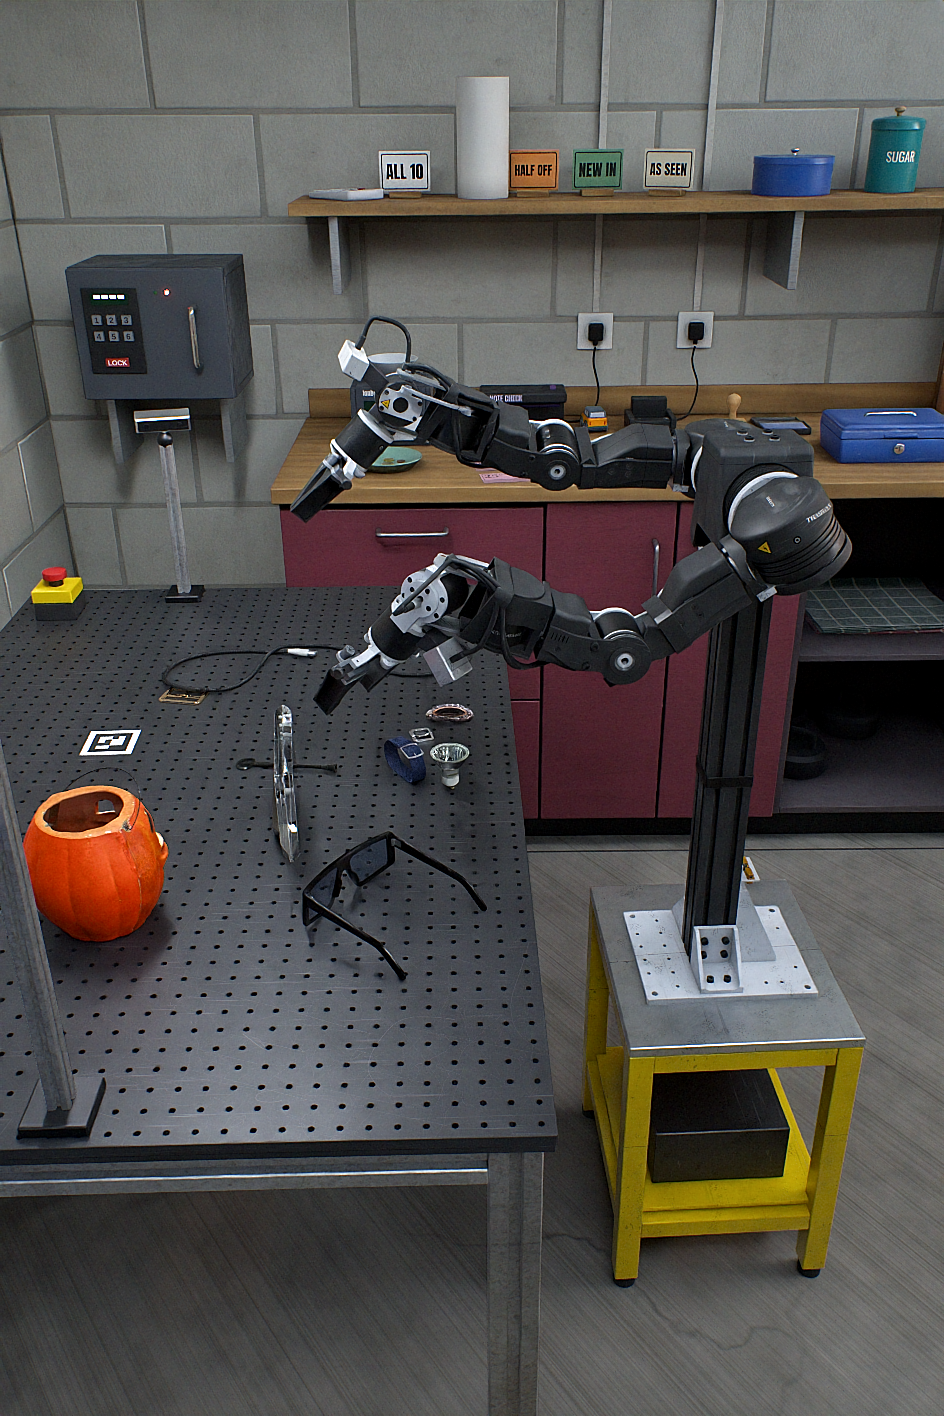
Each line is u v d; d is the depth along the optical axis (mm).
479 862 1386
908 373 2903
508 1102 1056
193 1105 1054
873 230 2755
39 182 2702
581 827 2866
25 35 2571
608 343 2855
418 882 1351
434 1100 1056
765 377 2905
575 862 2775
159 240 2758
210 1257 1834
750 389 2897
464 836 1436
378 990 1189
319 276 2795
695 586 1271
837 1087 1618
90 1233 1876
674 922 1789
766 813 2767
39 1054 1006
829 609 2849
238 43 2578
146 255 2745
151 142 2665
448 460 2569
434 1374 1664
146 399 2922
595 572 2493
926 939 2511
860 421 2504
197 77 2607
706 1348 1695
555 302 2824
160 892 1279
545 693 2622
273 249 2768
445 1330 1722
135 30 2567
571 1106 2101
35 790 1542
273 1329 1727
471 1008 1163
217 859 1396
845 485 2395
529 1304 1134
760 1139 1737
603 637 1301
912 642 2695
